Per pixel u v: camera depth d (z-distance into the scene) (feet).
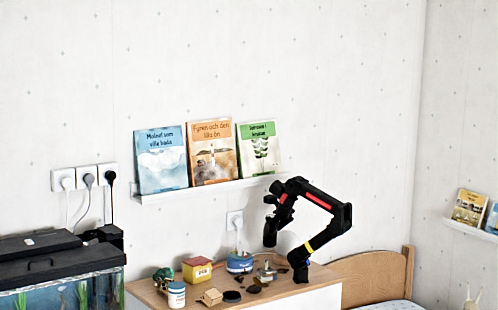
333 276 11.984
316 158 13.127
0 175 10.310
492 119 12.967
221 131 11.922
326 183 13.356
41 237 10.316
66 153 10.739
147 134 11.292
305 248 11.533
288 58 12.405
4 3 9.890
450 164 13.762
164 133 11.433
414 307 13.846
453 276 14.013
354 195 13.759
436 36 13.664
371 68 13.373
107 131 10.999
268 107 12.390
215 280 11.741
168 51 11.254
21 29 10.070
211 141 11.831
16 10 9.987
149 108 11.276
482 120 13.124
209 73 11.690
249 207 12.589
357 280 13.999
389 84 13.668
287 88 12.513
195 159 11.689
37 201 10.656
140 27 10.946
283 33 12.257
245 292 11.377
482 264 13.482
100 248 10.233
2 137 10.222
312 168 13.124
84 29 10.519
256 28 11.972
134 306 11.399
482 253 13.454
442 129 13.807
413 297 14.831
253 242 12.776
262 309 11.261
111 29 10.723
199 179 11.724
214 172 11.858
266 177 12.222
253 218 12.677
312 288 11.659
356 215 13.882
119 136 11.113
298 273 11.672
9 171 10.364
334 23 12.753
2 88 10.093
